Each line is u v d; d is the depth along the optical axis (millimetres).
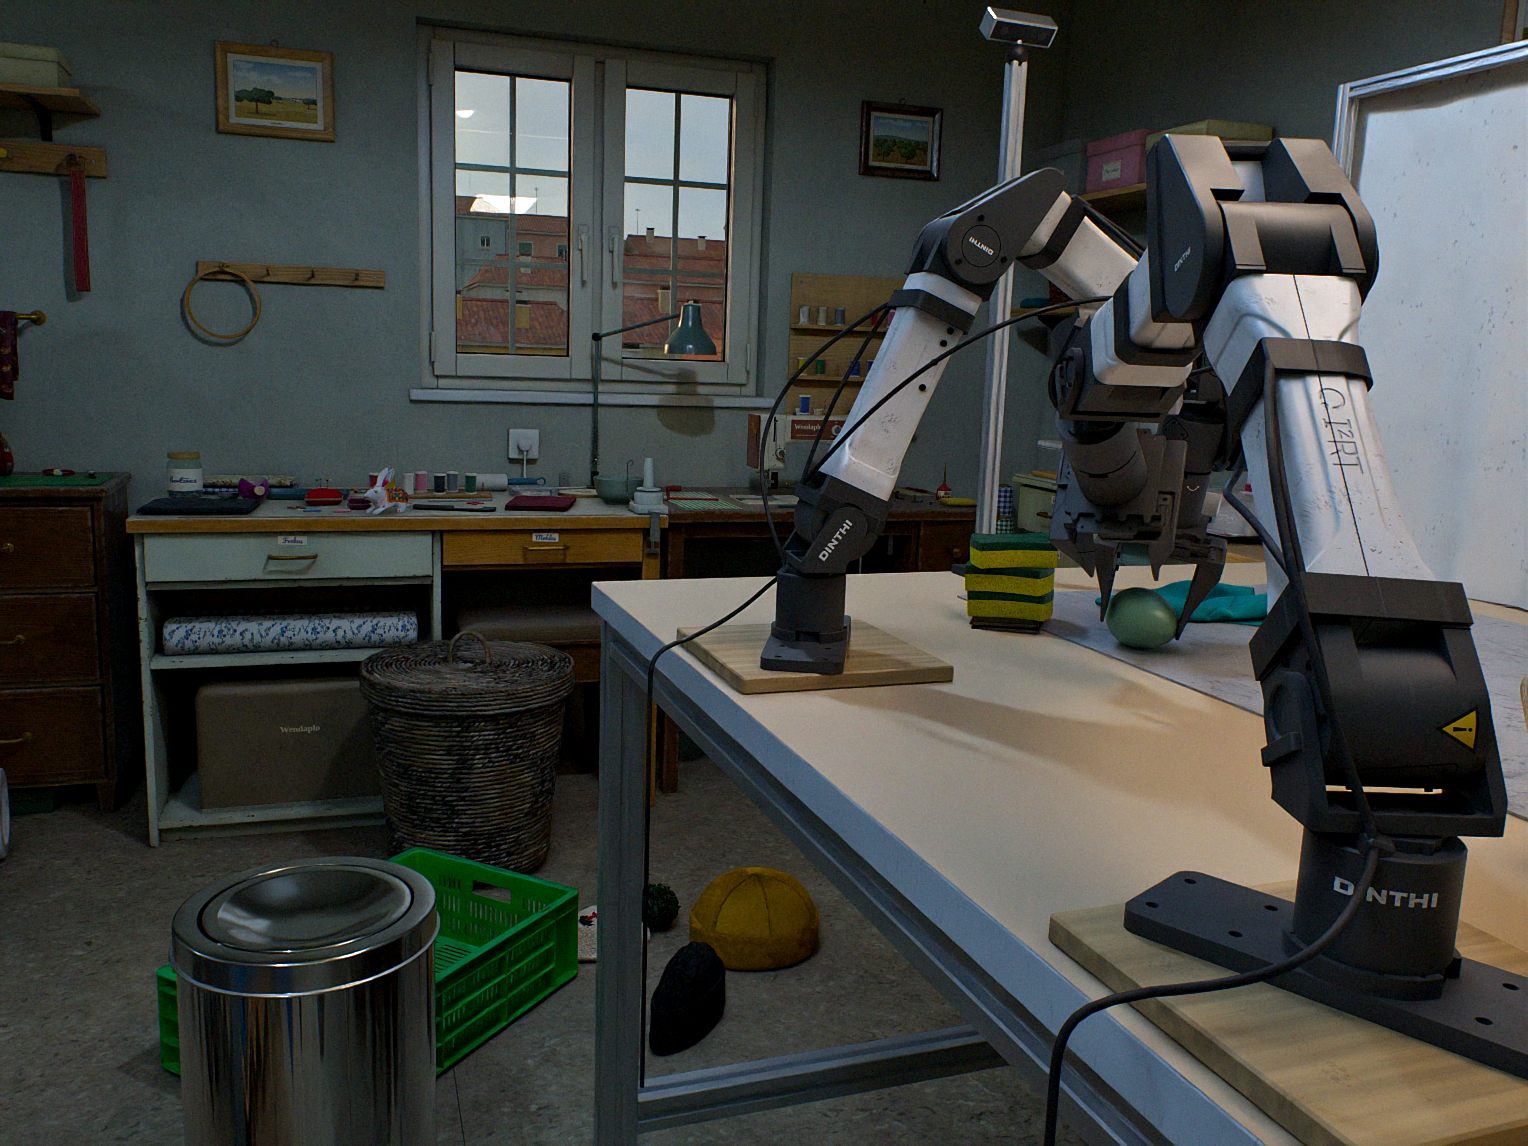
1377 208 1707
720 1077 1632
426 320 3472
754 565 3819
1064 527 1078
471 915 2554
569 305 3598
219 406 3278
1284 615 545
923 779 824
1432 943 505
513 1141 1832
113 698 2984
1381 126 1697
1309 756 515
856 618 1329
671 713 1206
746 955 2342
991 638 1255
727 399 3681
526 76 3455
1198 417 1143
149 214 3151
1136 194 3242
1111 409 917
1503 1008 500
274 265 3245
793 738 903
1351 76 2768
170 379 3231
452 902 2425
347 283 3308
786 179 3641
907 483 3930
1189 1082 486
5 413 3129
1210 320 660
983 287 1072
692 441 3691
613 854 1495
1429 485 1658
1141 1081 513
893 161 3726
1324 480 569
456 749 2561
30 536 2855
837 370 3754
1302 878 535
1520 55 1468
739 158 3641
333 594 3076
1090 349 892
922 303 1064
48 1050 2022
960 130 3781
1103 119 3673
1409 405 1675
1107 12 3643
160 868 2726
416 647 2860
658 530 3030
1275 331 613
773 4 3542
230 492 3023
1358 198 659
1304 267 642
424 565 2896
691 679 1105
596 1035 1572
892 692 1038
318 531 2812
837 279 3730
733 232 3674
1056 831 740
